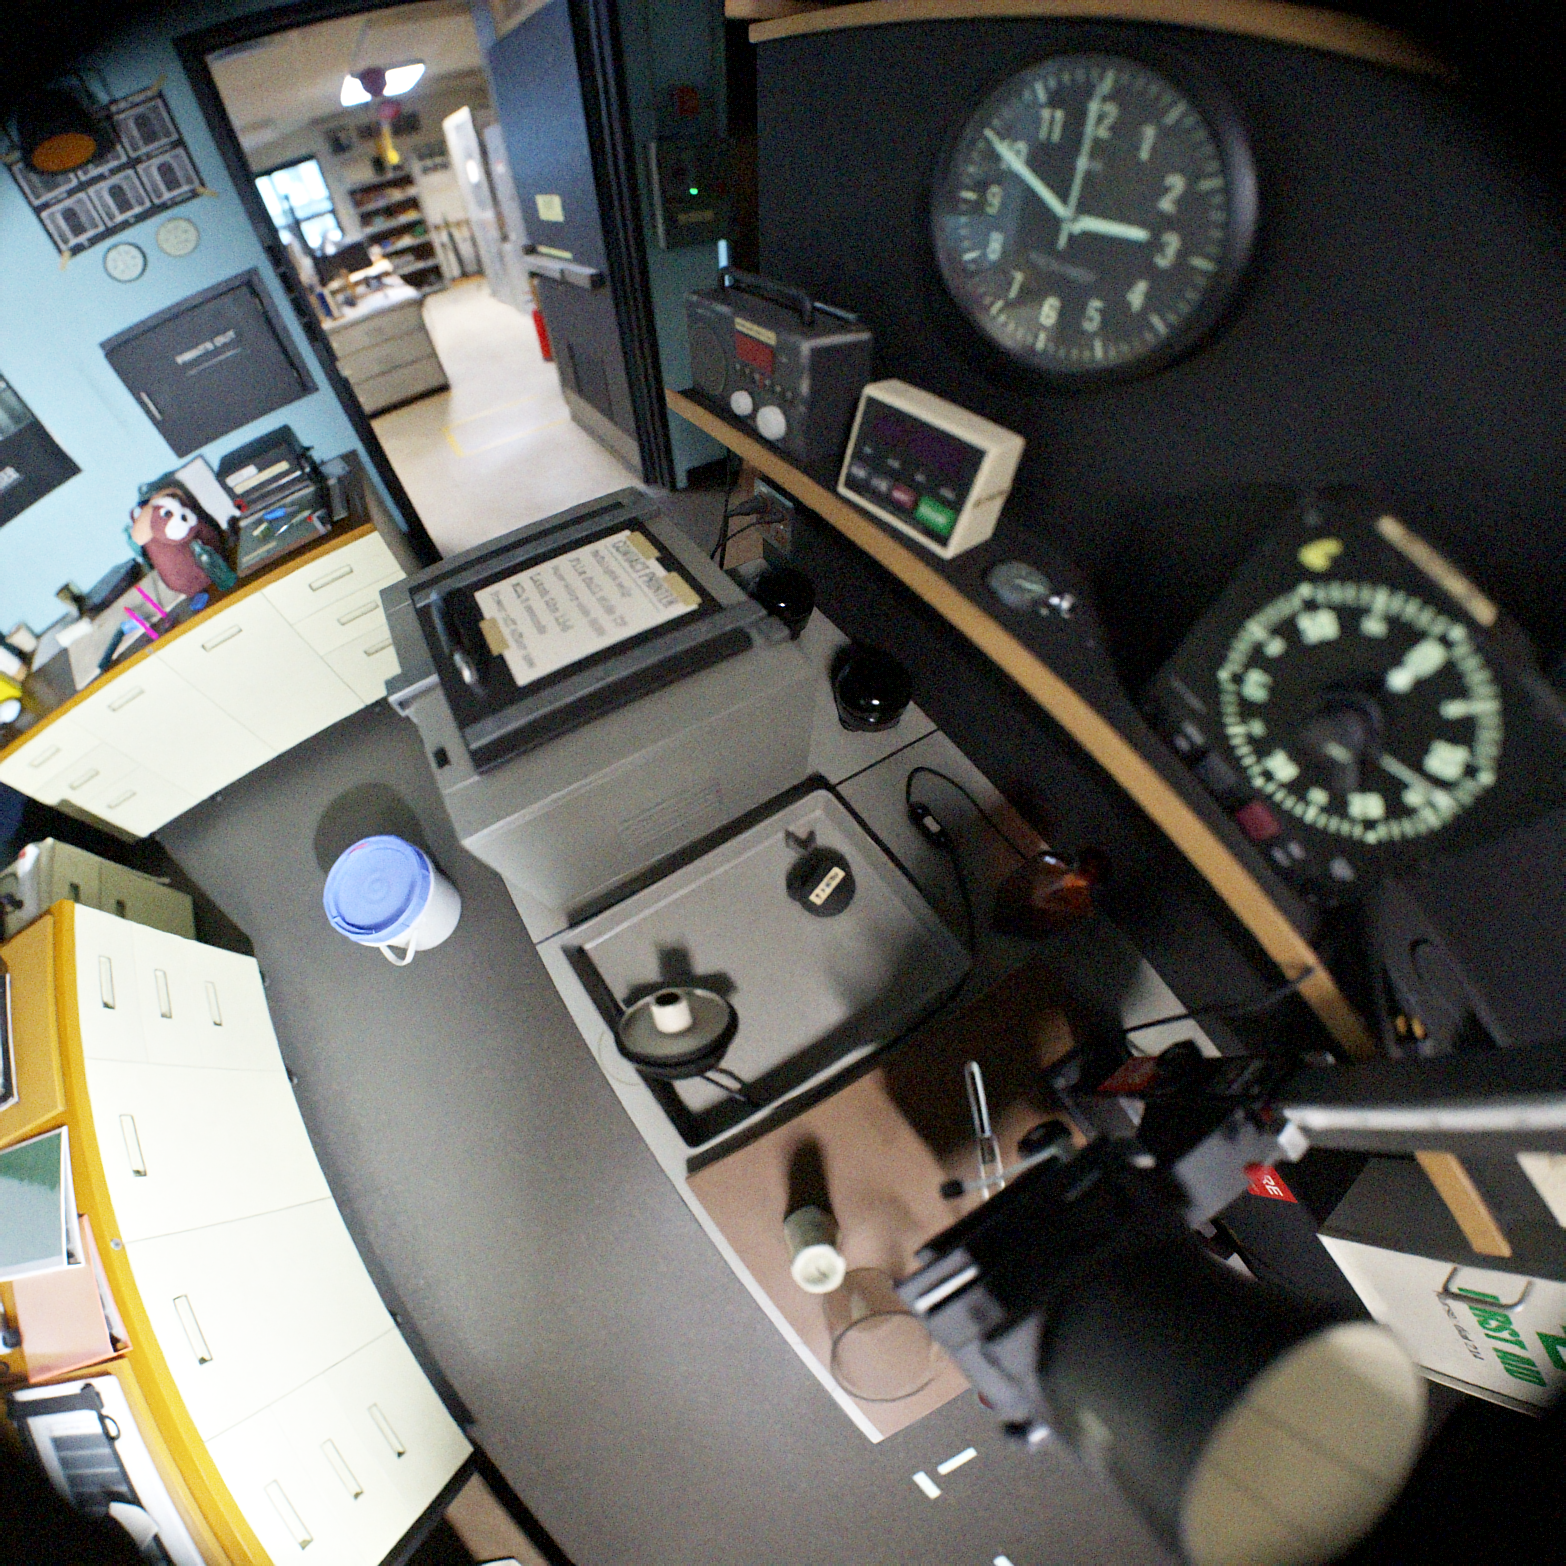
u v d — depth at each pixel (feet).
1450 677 0.562
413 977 4.687
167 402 3.299
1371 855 0.790
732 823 2.397
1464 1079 0.538
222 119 1.889
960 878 2.232
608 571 1.930
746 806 2.355
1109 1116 1.583
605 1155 3.992
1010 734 2.207
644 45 2.878
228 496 4.177
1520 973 0.733
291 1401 1.729
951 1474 2.516
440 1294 3.297
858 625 2.775
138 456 3.669
